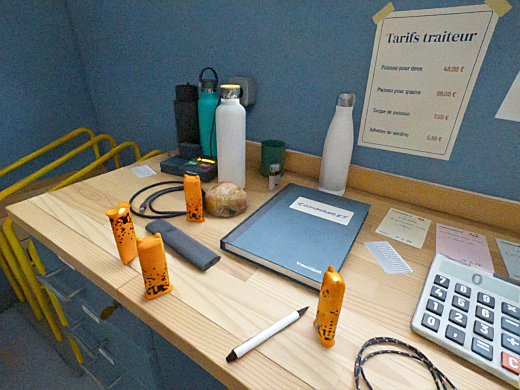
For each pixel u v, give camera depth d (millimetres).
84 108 1364
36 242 681
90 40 1202
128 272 468
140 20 1000
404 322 398
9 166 1143
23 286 1144
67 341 1154
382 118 683
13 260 1089
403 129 666
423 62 597
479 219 636
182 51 948
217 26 838
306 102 775
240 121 660
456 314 388
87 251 512
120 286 441
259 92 844
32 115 1201
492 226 627
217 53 874
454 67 573
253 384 319
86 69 1302
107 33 1125
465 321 378
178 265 486
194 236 561
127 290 434
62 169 1356
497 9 512
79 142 1387
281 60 769
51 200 671
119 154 1427
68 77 1273
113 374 764
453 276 452
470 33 542
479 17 528
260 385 318
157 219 582
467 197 632
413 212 671
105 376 833
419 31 582
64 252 515
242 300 424
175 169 800
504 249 552
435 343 371
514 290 421
